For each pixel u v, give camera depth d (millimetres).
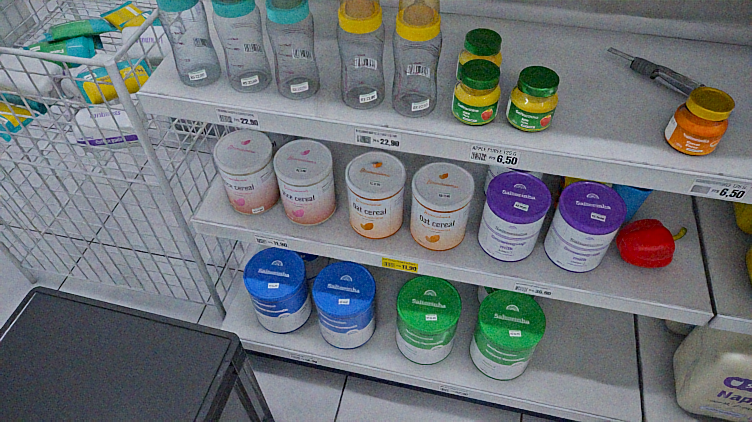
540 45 838
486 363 1100
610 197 864
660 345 1173
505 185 883
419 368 1148
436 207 859
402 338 1117
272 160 958
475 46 722
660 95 758
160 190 1685
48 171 1744
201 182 1704
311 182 902
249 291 1101
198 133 1081
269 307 1117
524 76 681
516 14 879
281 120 751
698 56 814
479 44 727
